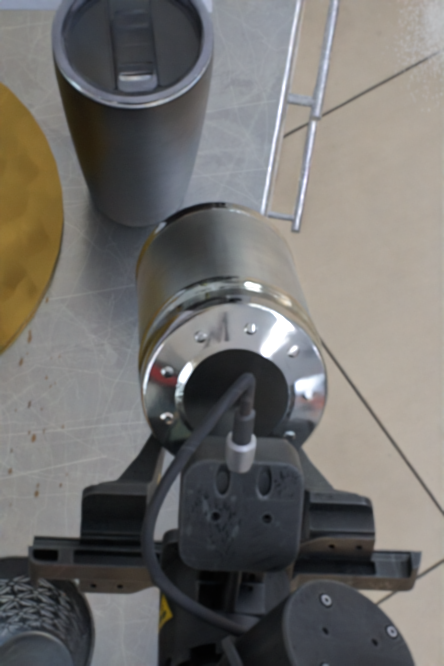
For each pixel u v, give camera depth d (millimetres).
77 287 915
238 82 978
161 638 603
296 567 644
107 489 631
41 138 947
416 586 1761
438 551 1779
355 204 1963
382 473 1816
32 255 913
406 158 1994
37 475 866
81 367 894
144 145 812
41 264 911
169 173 859
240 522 558
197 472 551
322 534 631
